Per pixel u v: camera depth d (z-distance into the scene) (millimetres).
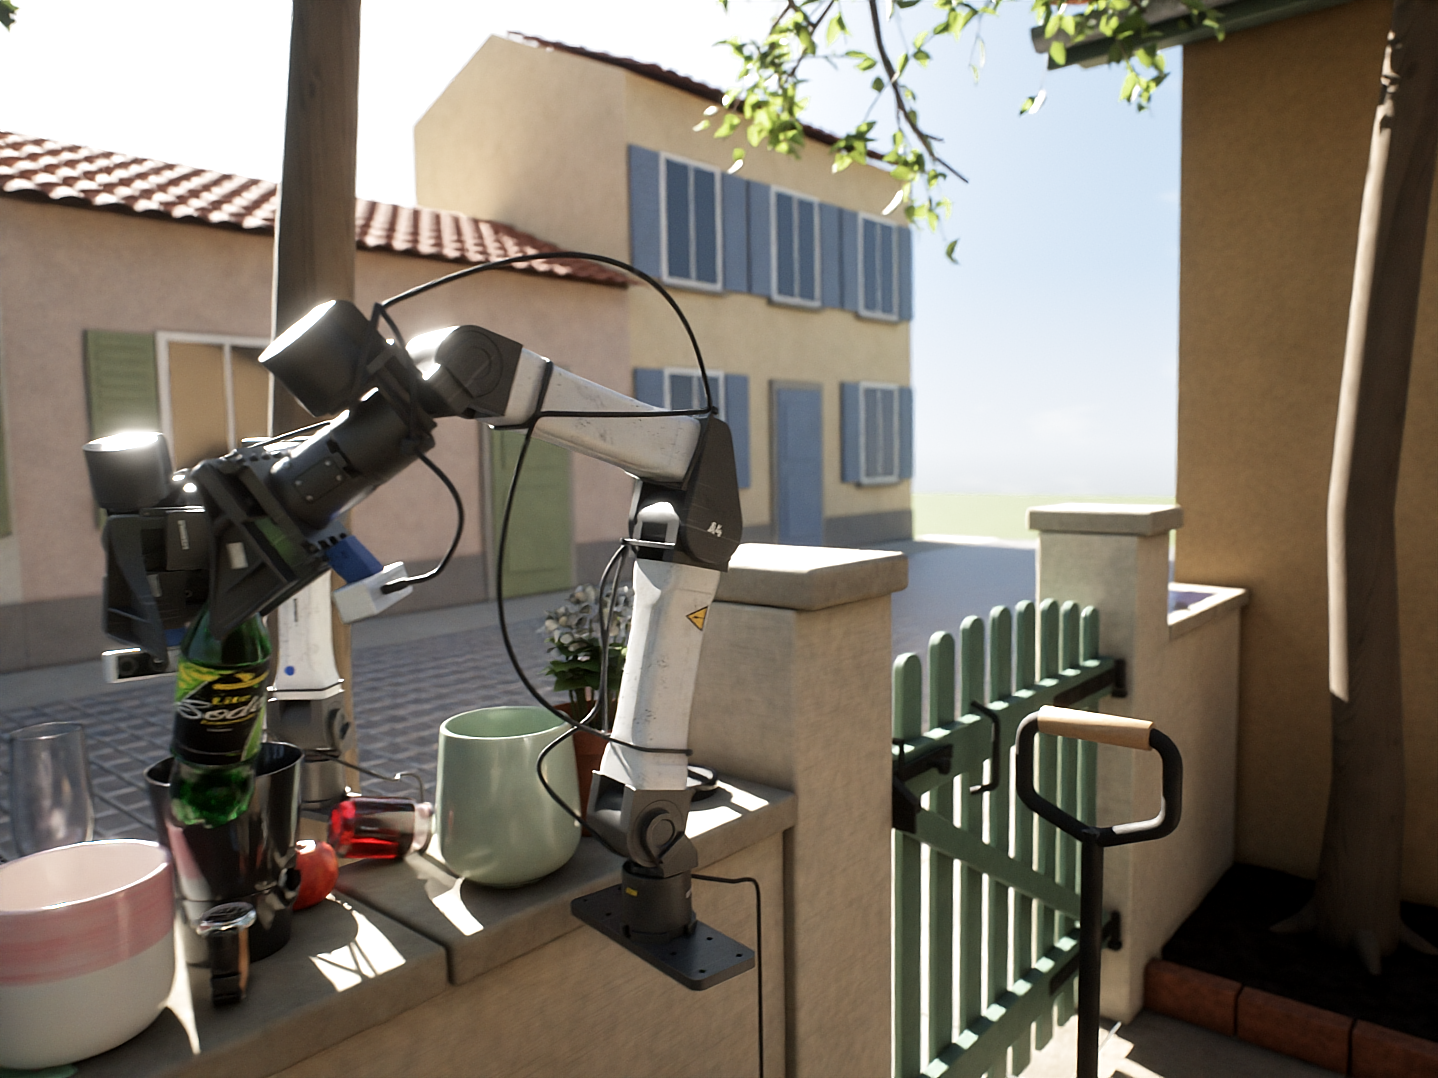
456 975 913
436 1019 926
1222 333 3038
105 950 727
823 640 1339
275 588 694
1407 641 2788
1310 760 2967
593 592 1184
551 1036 1033
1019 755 1054
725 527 881
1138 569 2275
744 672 1349
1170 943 2611
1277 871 3032
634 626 897
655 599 877
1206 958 2533
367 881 1044
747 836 1225
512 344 758
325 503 717
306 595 1205
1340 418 2350
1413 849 2814
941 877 1771
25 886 802
